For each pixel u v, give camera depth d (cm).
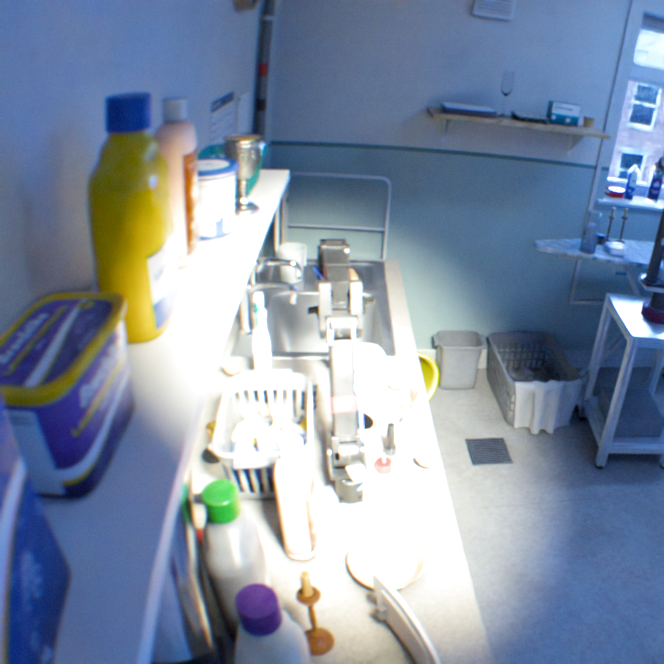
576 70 276.7
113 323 42.3
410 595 101.7
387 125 262.4
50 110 49.1
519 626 199.8
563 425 313.6
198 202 79.4
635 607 216.7
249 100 180.7
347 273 115.4
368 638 91.5
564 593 217.1
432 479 130.4
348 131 257.6
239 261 83.8
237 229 95.1
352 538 110.3
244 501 111.1
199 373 57.6
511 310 337.9
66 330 39.4
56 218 55.4
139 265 55.2
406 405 152.8
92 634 29.4
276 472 93.0
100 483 40.5
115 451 43.8
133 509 39.8
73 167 58.4
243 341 162.4
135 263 54.7
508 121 255.9
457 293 321.4
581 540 243.9
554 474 278.6
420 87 257.9
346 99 249.3
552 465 284.2
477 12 244.4
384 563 106.4
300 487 93.8
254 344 141.1
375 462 128.1
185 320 66.1
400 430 141.2
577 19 262.5
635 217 331.6
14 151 42.7
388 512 118.7
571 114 273.7
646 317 269.7
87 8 51.8
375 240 290.5
